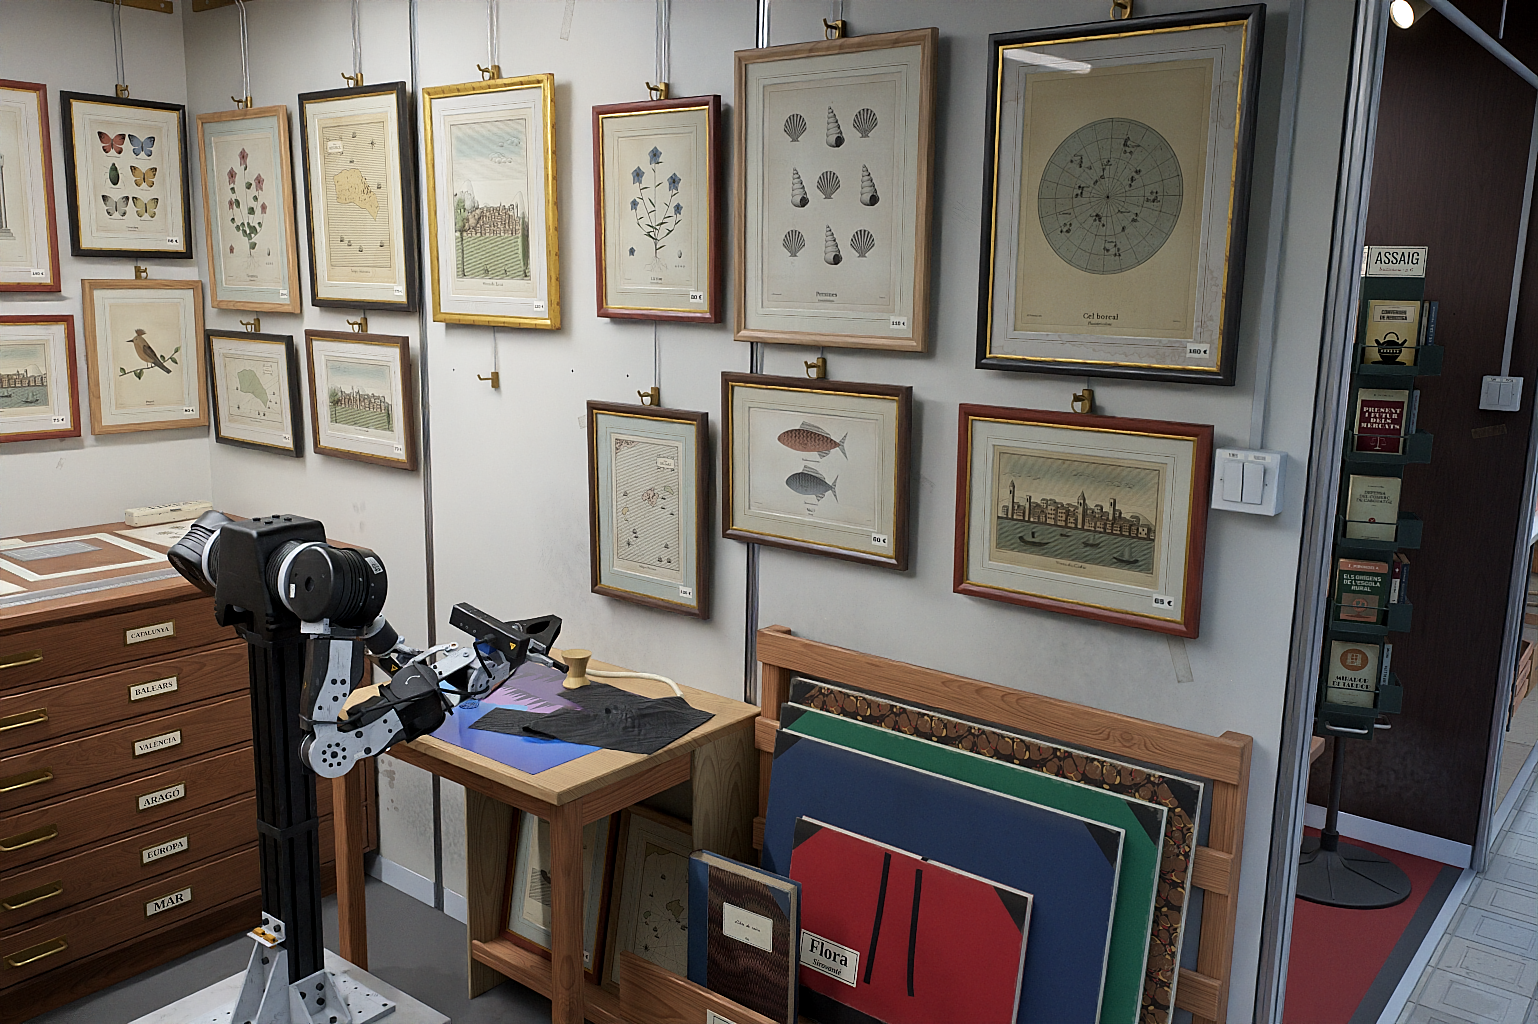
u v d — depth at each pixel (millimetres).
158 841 2846
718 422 2410
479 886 2791
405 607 3124
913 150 2035
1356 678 3315
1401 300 3151
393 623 3165
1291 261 1729
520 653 1769
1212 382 1785
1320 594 1771
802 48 2127
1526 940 3168
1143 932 1864
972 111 1996
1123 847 1882
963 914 1996
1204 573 1862
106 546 3142
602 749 2198
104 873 2759
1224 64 1718
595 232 2494
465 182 2730
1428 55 3344
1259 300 1762
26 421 3207
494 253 2707
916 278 2062
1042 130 1896
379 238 2950
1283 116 1700
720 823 2362
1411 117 3387
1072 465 1937
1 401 3156
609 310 2507
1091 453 1912
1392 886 3397
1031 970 1947
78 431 3301
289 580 1697
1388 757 3637
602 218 2482
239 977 2033
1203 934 1890
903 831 2091
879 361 2166
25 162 3124
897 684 2157
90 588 2726
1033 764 1998
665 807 2641
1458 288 3371
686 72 2346
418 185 2879
